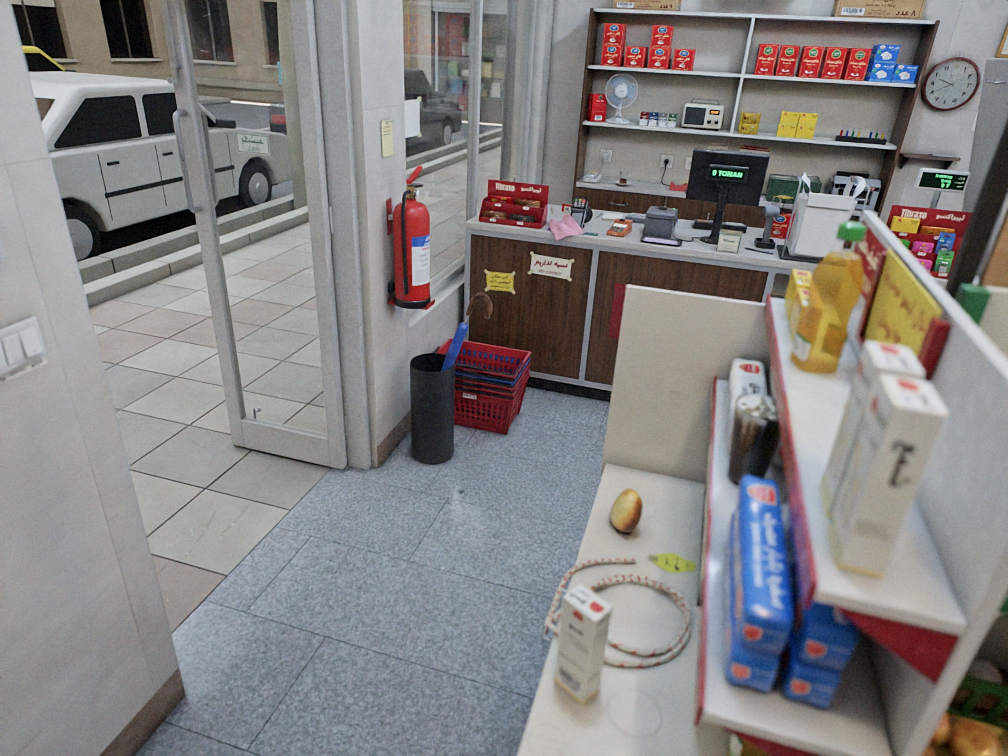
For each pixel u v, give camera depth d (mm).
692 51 4205
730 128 4384
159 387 3593
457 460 3105
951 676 640
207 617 2211
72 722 1557
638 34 4434
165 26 2321
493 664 2097
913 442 593
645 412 1619
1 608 1330
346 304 2651
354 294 2620
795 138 4222
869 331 1070
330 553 2509
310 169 2389
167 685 1862
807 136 4207
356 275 2581
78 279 1365
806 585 662
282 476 2930
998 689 962
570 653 1064
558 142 4891
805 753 739
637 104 4617
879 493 622
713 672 802
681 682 1129
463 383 3221
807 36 4166
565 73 4678
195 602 2266
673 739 1035
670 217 3248
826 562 677
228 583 2350
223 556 2470
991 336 893
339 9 2171
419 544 2577
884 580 658
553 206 3862
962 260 910
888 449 602
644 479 1657
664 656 1163
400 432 3194
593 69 4583
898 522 629
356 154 2408
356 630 2191
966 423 689
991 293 856
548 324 3556
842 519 676
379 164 2520
